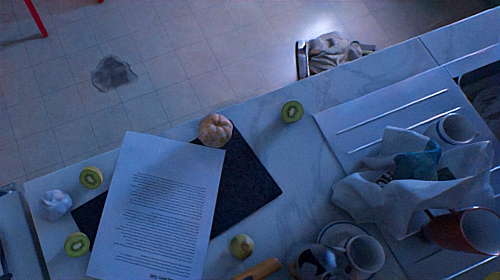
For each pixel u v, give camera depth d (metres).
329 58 1.598
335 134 0.616
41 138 1.565
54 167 1.524
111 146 1.554
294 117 0.599
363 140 0.613
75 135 1.570
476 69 0.669
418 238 0.561
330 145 0.610
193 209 0.572
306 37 1.731
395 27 1.750
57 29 1.743
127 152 0.607
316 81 0.651
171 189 0.583
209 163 0.596
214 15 1.771
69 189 0.587
